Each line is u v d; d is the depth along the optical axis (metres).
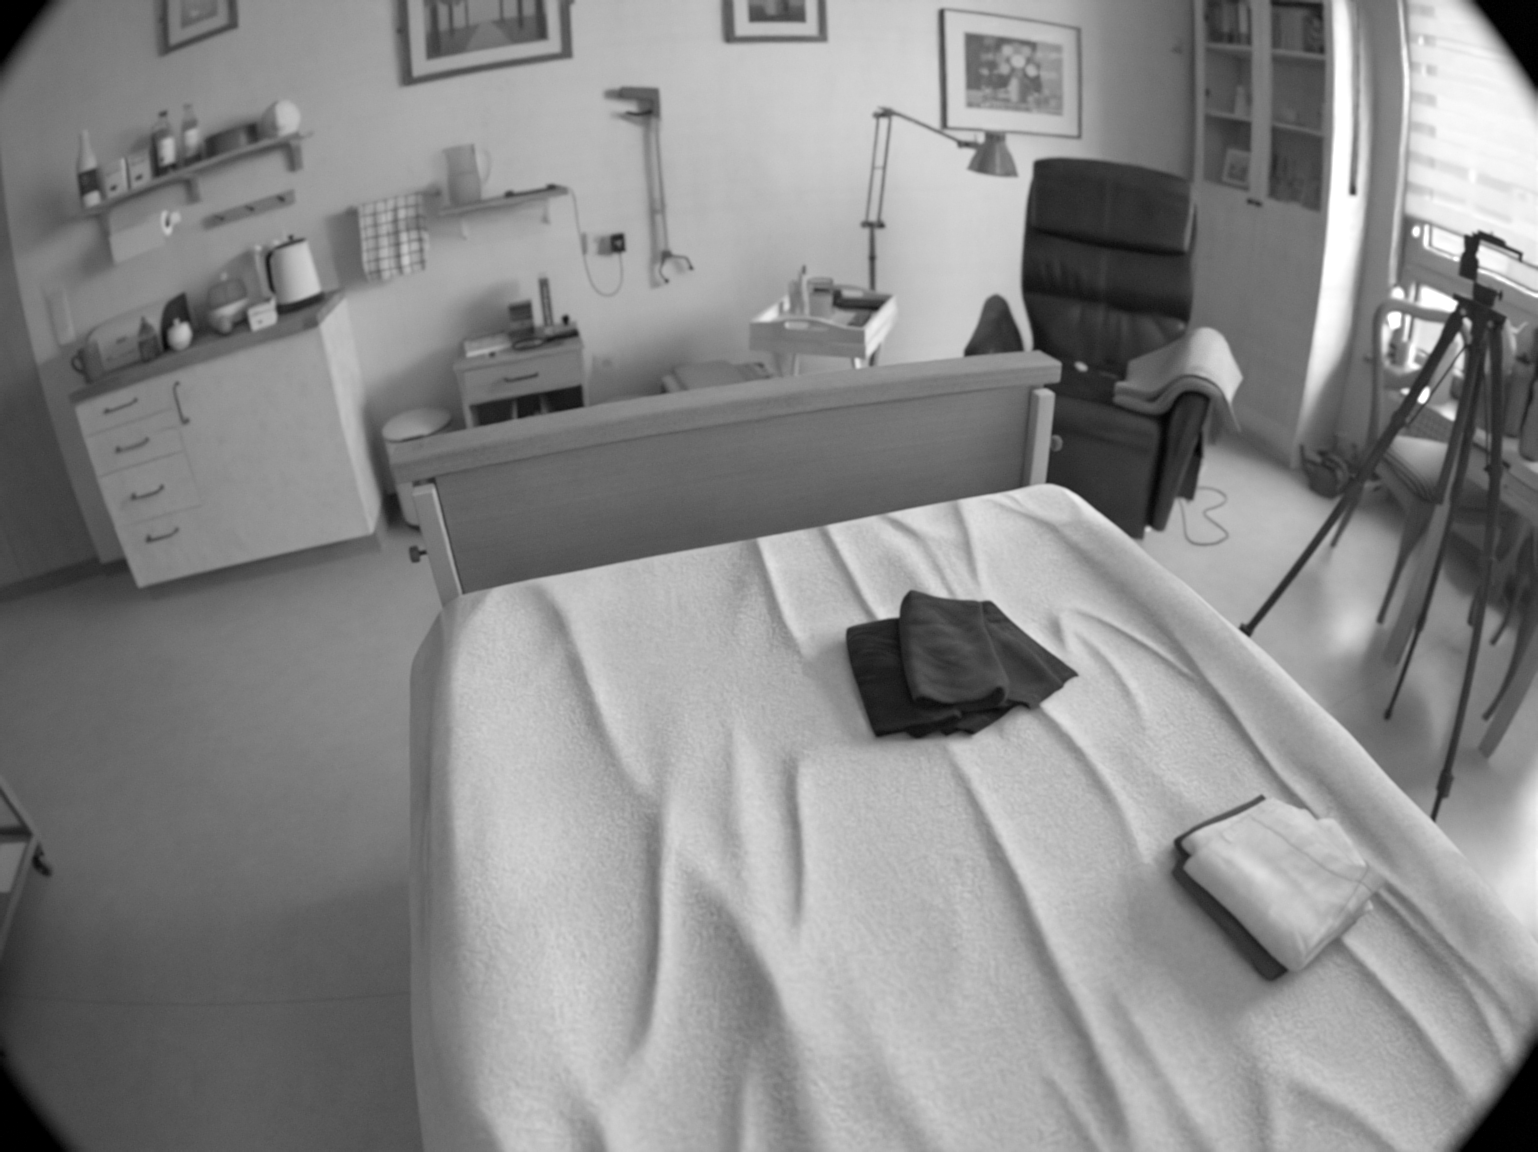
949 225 2.919
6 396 2.052
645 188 2.558
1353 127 2.108
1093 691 0.857
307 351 2.124
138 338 1.915
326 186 2.211
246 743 1.779
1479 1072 0.359
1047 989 0.557
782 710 0.865
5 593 2.401
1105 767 0.759
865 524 1.143
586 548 1.184
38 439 2.193
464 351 2.502
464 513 1.100
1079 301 2.514
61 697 1.900
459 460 1.053
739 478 1.198
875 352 2.569
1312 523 2.484
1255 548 2.360
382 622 2.229
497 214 2.457
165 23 1.654
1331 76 1.997
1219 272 2.984
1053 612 0.987
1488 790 1.347
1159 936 0.582
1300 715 0.750
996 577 1.056
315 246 2.301
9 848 1.208
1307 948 0.502
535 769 0.791
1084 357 2.515
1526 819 1.233
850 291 2.959
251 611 2.302
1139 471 2.149
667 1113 0.487
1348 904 0.521
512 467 1.088
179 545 2.261
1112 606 0.986
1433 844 0.560
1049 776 0.757
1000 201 2.917
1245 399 3.035
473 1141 0.441
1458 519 1.714
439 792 0.749
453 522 1.101
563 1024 0.543
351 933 1.329
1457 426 0.985
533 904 0.640
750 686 0.901
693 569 1.067
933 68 2.569
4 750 1.660
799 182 2.689
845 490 1.260
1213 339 2.179
